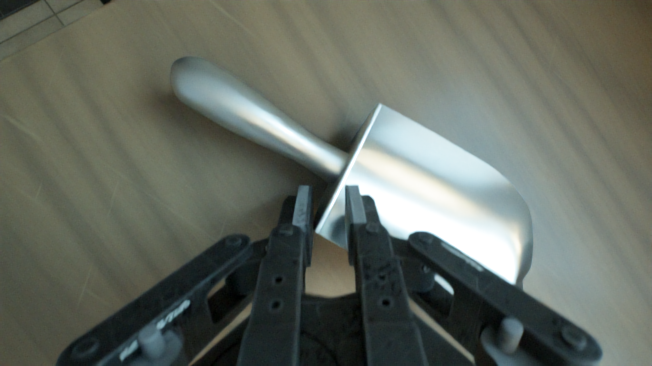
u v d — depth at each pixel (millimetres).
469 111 192
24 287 152
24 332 151
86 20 158
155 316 83
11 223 151
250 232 169
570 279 202
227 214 168
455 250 106
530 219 184
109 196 158
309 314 84
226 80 134
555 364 74
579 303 203
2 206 150
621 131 210
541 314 82
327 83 178
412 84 186
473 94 193
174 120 164
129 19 161
